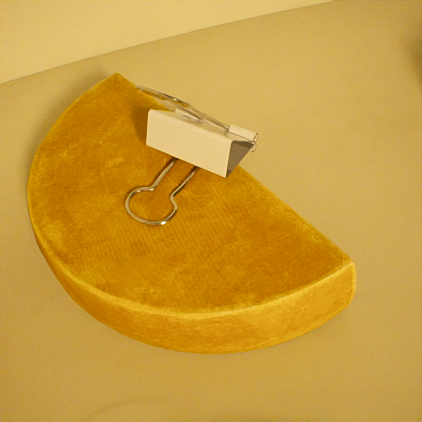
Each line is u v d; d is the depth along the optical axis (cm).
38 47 27.4
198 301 14.4
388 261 17.8
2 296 18.6
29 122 25.2
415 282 17.1
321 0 29.9
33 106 26.1
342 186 20.2
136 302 14.7
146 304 14.6
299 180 20.7
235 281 14.7
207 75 26.0
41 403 15.8
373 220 19.0
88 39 27.9
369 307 16.7
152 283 15.0
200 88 25.3
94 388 16.0
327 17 28.5
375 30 27.2
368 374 15.2
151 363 16.3
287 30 28.0
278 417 14.7
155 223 16.2
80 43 27.9
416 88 23.7
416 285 17.0
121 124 19.9
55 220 17.2
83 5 26.4
